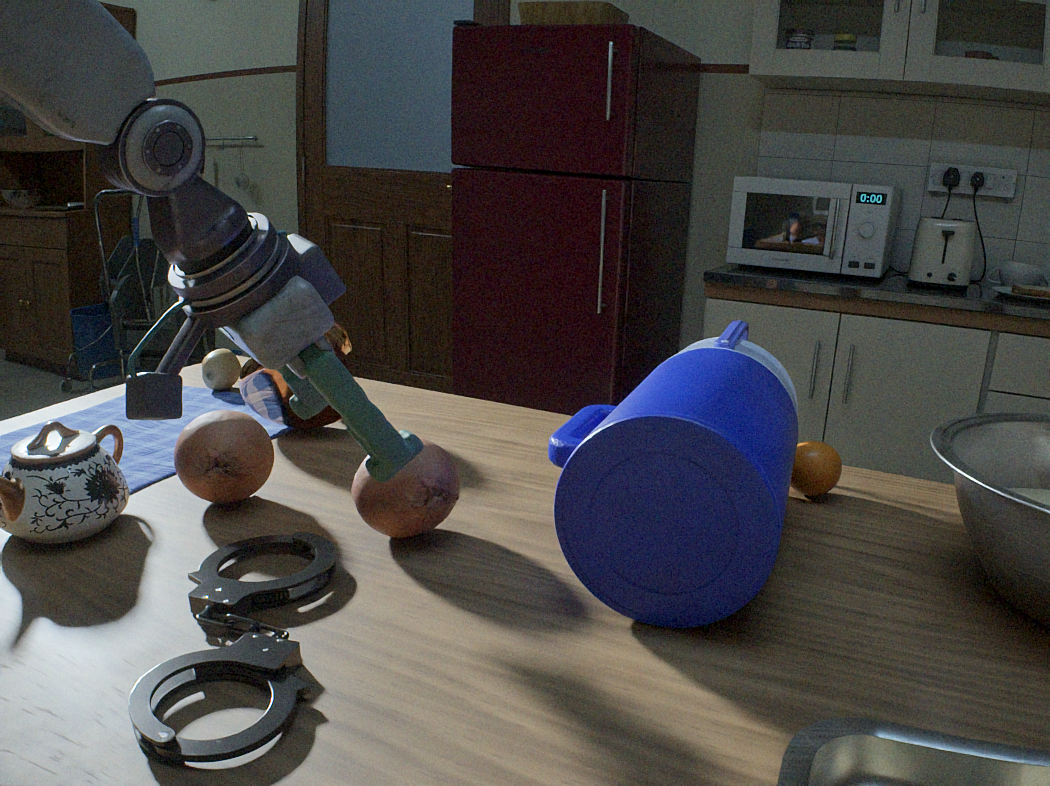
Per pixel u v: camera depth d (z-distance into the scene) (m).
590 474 0.470
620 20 2.357
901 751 0.365
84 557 0.505
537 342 2.381
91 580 0.478
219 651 0.408
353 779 0.348
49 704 0.357
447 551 0.566
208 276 0.401
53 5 0.296
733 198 2.339
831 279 2.261
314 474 0.685
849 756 0.368
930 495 0.736
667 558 0.474
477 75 2.235
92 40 0.310
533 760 0.371
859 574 0.575
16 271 3.676
